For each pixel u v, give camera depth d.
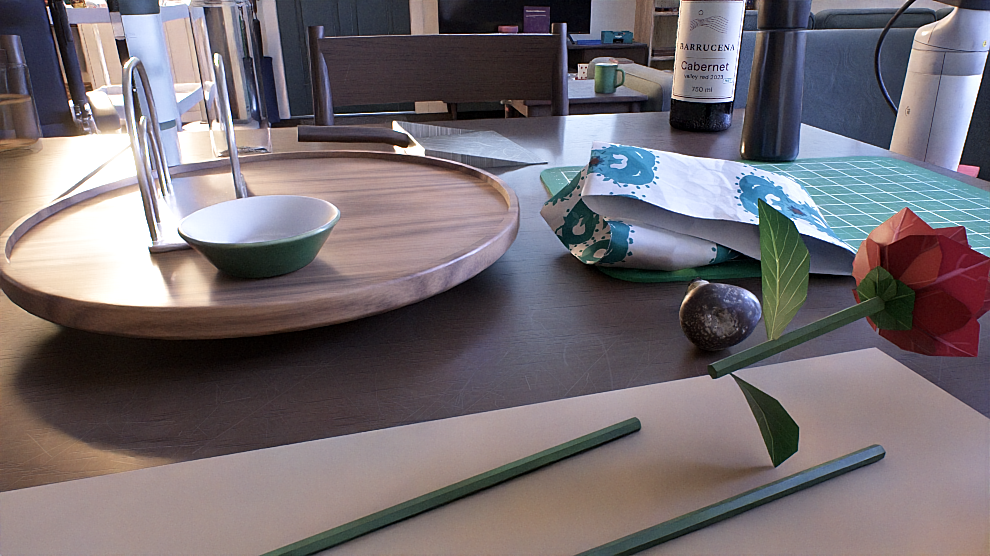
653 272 0.413
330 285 0.328
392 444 0.263
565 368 0.316
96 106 1.353
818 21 2.594
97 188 0.472
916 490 0.238
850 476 0.245
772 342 0.230
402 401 0.292
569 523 0.224
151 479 0.245
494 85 1.091
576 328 0.353
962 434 0.267
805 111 2.500
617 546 0.209
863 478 0.244
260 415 0.283
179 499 0.236
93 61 4.059
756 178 0.445
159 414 0.284
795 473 0.240
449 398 0.294
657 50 5.059
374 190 0.478
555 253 0.451
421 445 0.262
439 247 0.375
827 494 0.236
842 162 0.660
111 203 0.453
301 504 0.233
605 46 4.866
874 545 0.215
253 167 0.539
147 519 0.227
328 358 0.326
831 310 0.371
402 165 0.543
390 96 1.073
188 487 0.241
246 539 0.218
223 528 0.223
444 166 0.536
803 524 0.223
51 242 0.385
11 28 1.173
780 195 0.439
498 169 0.653
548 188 0.584
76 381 0.308
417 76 1.072
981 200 0.545
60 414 0.284
